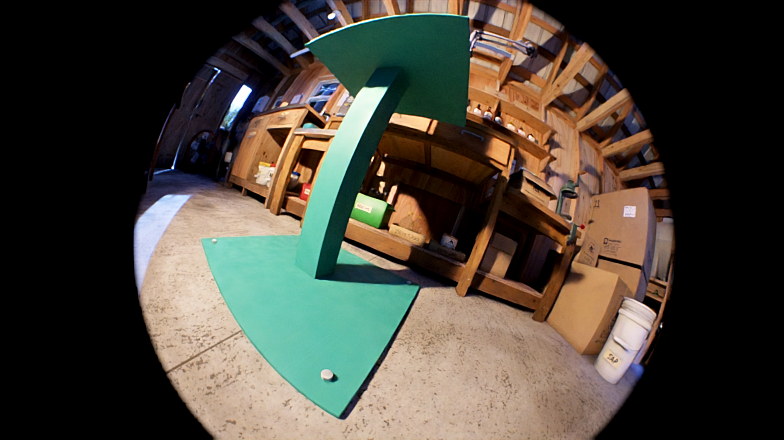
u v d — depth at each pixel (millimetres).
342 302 402
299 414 107
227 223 476
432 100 495
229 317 173
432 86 411
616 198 568
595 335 360
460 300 763
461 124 590
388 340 328
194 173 960
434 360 320
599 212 815
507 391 236
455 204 1452
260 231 597
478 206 1283
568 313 624
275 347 182
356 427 124
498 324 605
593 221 896
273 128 949
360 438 108
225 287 211
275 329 216
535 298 834
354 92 539
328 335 273
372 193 1554
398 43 233
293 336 226
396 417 160
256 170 1112
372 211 1020
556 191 1255
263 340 178
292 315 273
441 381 259
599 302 410
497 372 305
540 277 1083
